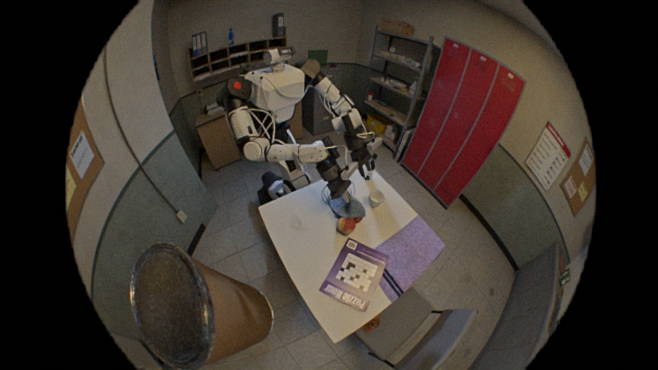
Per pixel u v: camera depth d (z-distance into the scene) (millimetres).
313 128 2395
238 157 1990
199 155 1983
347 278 613
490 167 1373
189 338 238
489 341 570
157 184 762
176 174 949
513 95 611
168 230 895
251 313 664
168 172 859
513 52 462
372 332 641
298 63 2016
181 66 1095
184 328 256
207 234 1363
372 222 802
